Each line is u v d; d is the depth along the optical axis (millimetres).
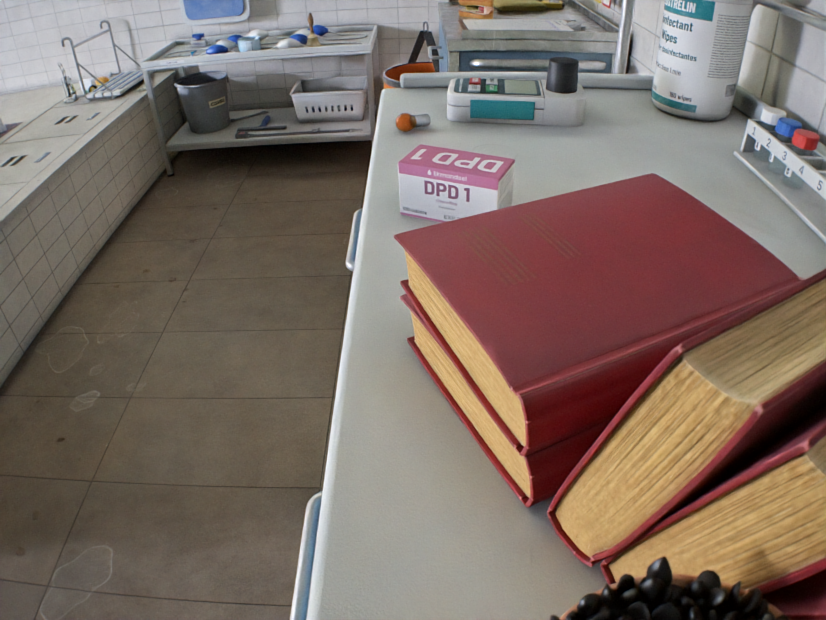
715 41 663
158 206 2568
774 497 155
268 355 1740
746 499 165
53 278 1947
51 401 1593
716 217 362
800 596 158
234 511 1307
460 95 704
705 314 294
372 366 373
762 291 309
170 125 2963
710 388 163
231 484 1368
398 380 362
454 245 336
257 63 2951
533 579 255
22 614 1074
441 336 328
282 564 1200
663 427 187
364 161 2867
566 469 278
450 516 284
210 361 1723
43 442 1468
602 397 265
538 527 277
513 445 270
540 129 701
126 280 2090
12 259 1711
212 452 1447
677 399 178
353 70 2985
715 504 179
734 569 177
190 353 1754
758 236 492
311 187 2650
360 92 2744
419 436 326
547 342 274
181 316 1905
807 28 652
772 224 510
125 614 1095
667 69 723
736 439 154
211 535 1255
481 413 312
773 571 161
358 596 251
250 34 2734
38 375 1683
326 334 1811
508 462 298
